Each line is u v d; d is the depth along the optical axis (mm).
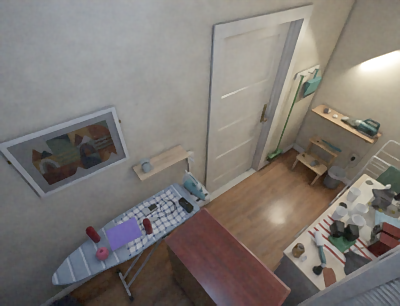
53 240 1599
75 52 990
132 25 1067
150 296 2105
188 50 1342
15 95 950
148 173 1598
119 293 2120
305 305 1193
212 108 1773
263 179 3118
